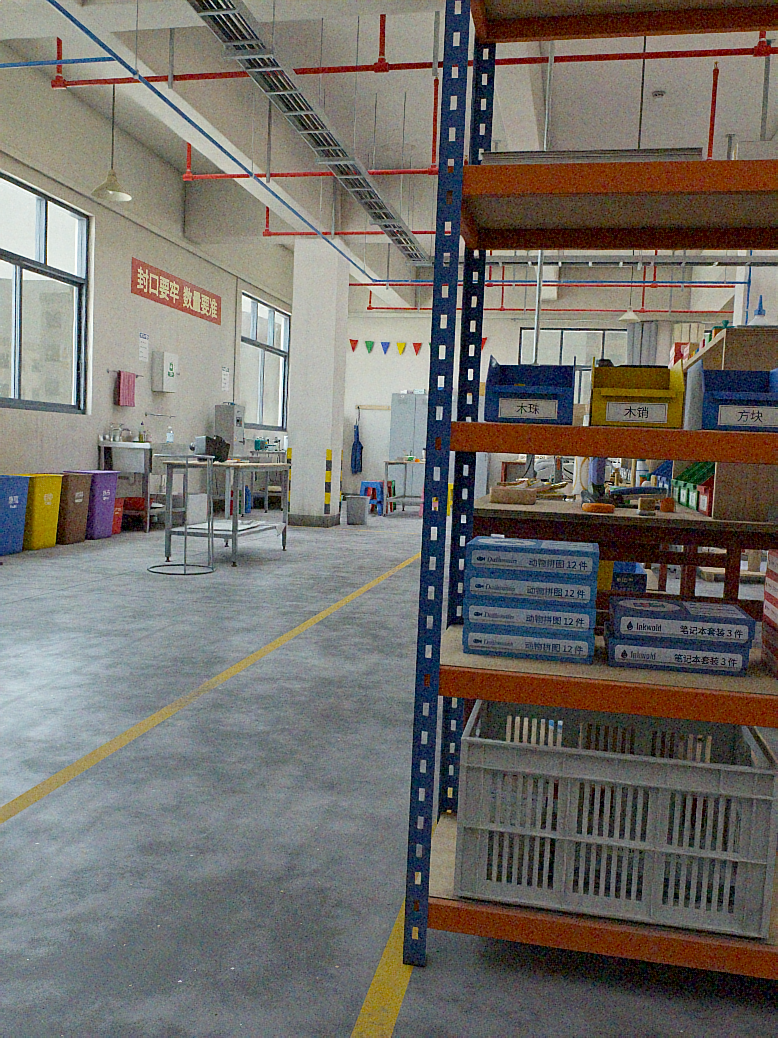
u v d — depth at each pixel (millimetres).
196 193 9848
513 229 1768
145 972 1470
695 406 1526
